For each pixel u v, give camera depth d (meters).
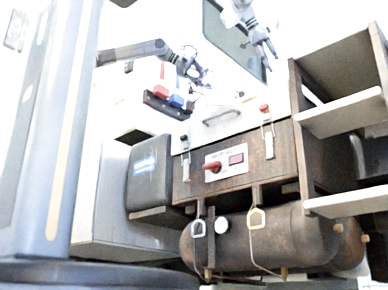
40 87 0.843
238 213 1.423
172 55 1.672
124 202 1.870
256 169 1.314
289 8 7.294
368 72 1.313
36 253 0.695
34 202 0.724
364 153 1.724
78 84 0.869
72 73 0.865
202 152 1.522
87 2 0.957
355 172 1.681
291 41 8.213
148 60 2.228
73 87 0.856
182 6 2.666
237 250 1.332
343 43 1.170
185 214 1.681
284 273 1.277
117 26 2.520
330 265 1.388
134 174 1.765
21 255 0.672
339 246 1.352
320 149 1.410
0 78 9.641
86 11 0.946
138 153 1.794
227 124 1.458
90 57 0.918
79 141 0.833
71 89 0.851
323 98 1.412
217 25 3.648
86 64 0.902
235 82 2.971
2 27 7.843
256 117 1.369
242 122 1.408
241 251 1.323
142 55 1.610
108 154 1.870
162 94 2.091
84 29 0.926
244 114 1.413
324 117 1.104
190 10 2.734
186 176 1.520
